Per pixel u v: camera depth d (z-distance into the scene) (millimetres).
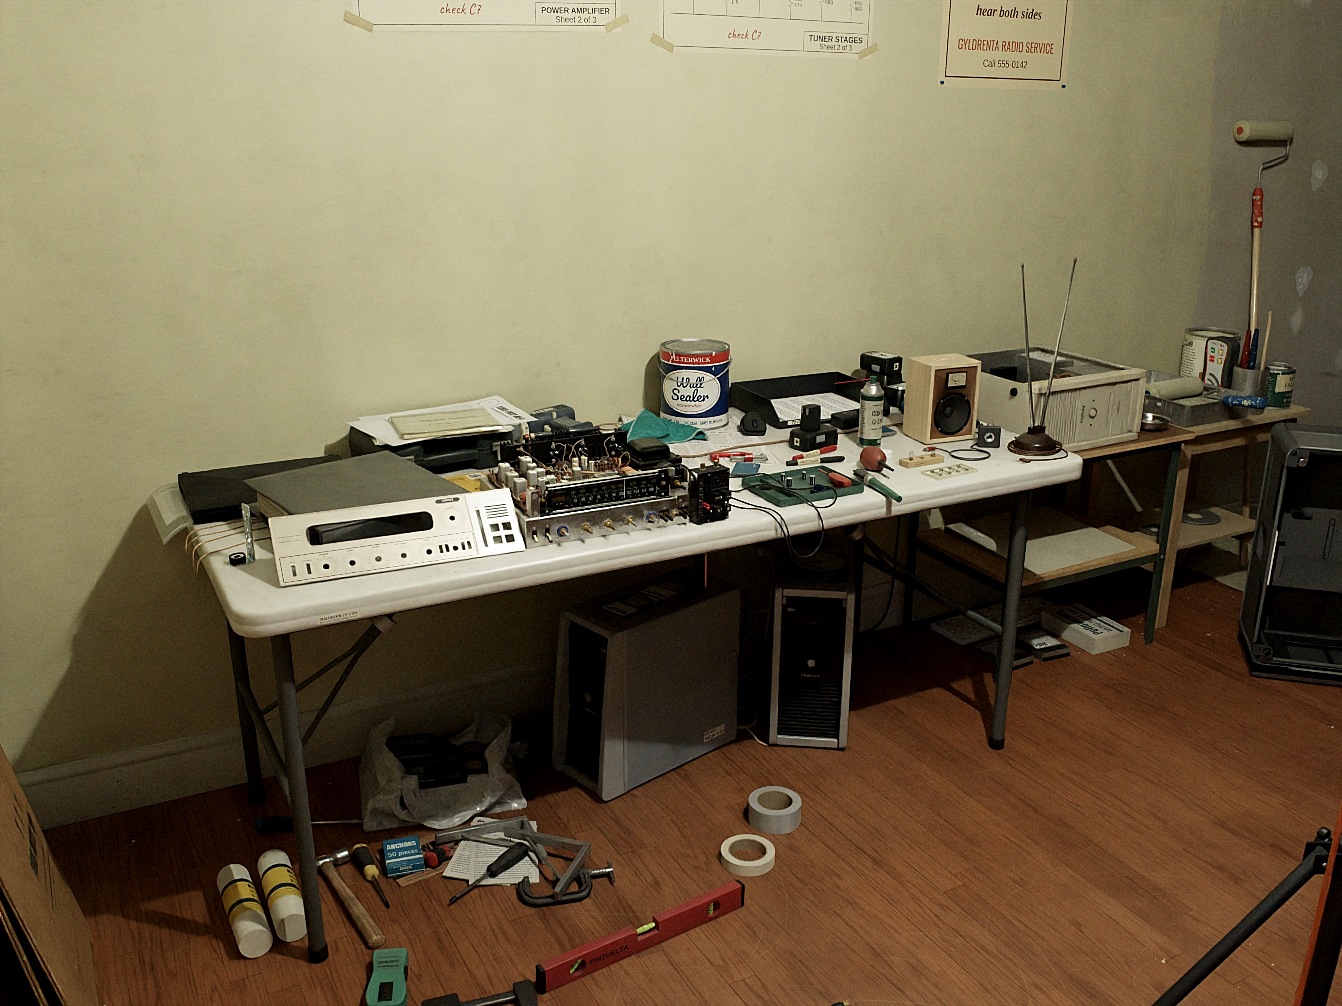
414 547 2073
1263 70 3693
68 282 2315
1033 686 3241
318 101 2435
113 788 2632
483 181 2646
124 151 2294
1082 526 3512
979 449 2724
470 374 2764
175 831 2588
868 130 3075
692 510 2328
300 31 2380
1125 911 2345
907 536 3547
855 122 3050
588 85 2693
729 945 2258
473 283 2704
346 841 2563
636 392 2981
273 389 2563
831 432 2735
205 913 2329
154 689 2628
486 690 3009
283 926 2237
